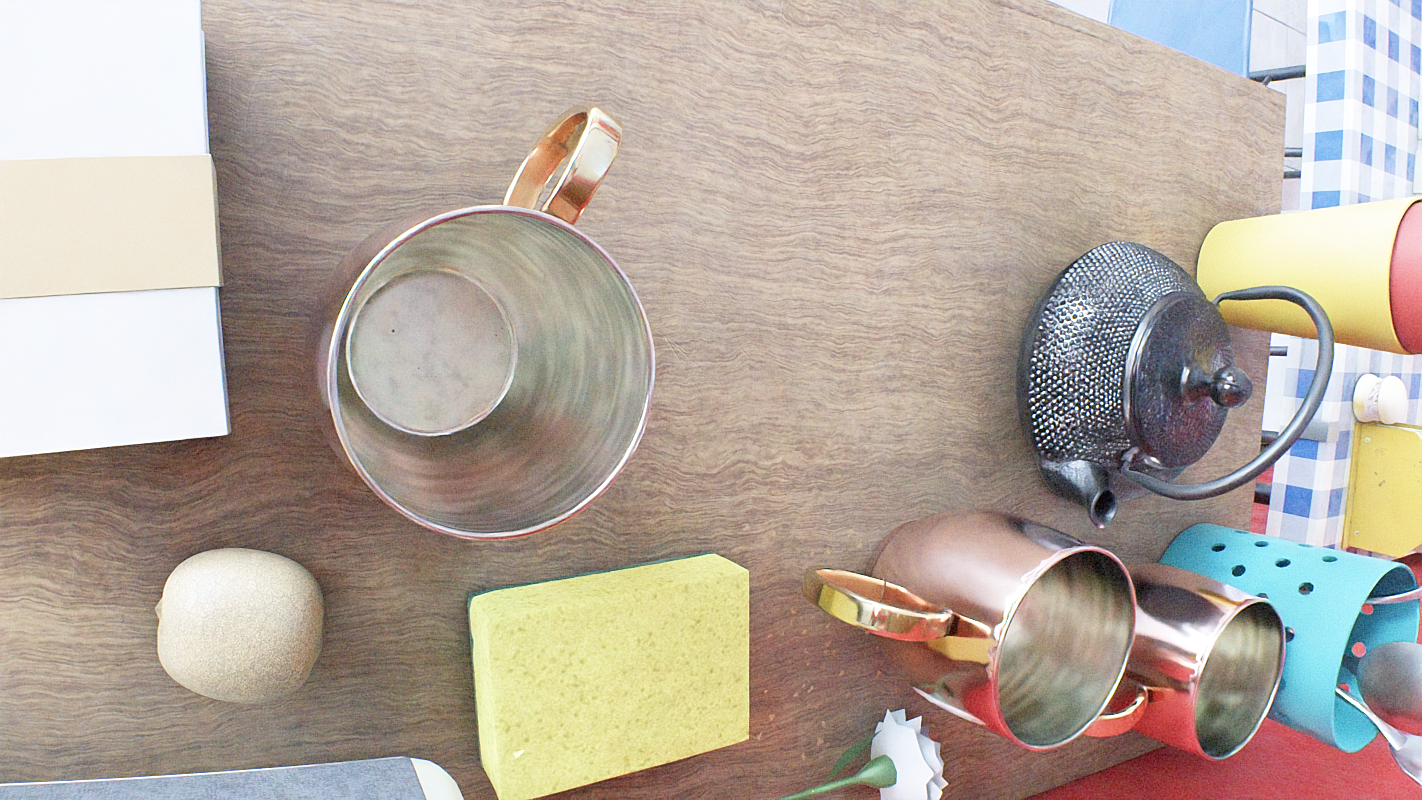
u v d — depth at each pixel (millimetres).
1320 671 403
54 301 215
